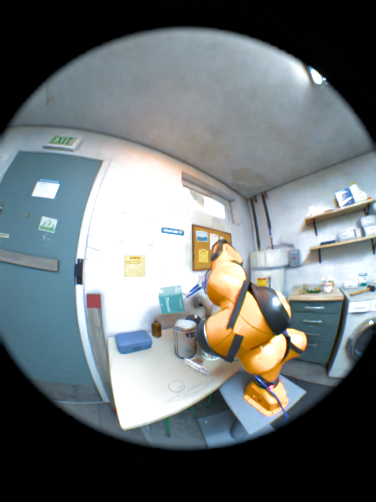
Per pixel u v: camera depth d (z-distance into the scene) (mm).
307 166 923
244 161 1144
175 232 998
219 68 277
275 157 974
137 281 753
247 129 739
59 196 517
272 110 487
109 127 680
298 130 557
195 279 1026
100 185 700
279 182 1383
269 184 1478
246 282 217
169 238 956
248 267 1589
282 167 1090
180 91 470
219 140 915
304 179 1107
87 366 375
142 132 811
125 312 656
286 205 1378
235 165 1230
